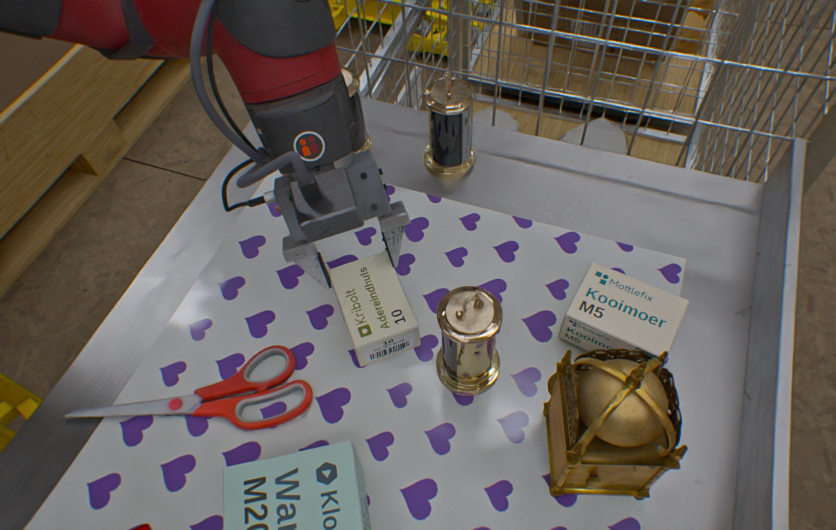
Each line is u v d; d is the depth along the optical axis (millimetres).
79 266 1700
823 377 1450
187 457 538
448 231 662
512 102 1816
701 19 1871
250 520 440
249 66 466
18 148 1583
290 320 609
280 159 402
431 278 630
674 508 502
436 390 563
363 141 714
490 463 525
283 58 459
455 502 509
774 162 1814
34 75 1804
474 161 718
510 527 497
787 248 552
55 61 1854
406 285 626
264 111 461
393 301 570
